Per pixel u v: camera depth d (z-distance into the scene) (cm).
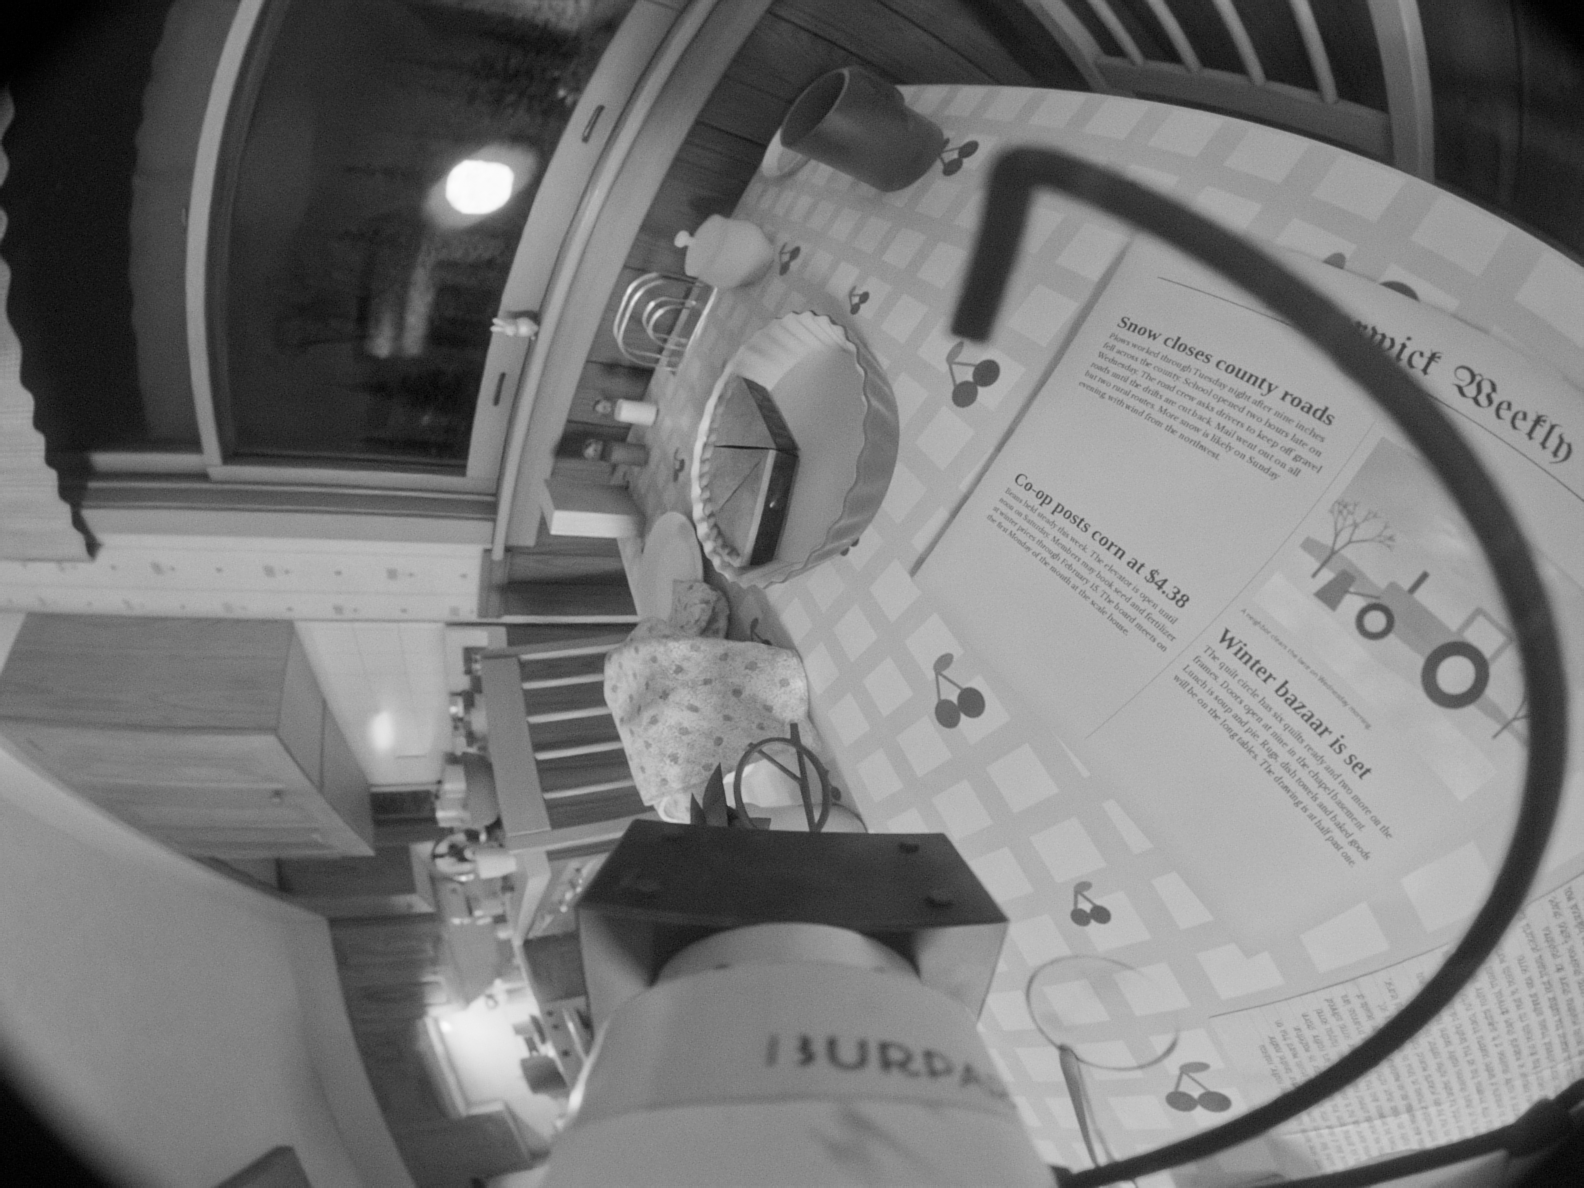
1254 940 14.8
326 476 74.7
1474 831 9.0
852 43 44.0
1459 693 10.6
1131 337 21.2
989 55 48.0
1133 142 18.8
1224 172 15.6
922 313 32.3
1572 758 6.4
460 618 110.1
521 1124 182.3
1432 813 10.5
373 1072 153.8
